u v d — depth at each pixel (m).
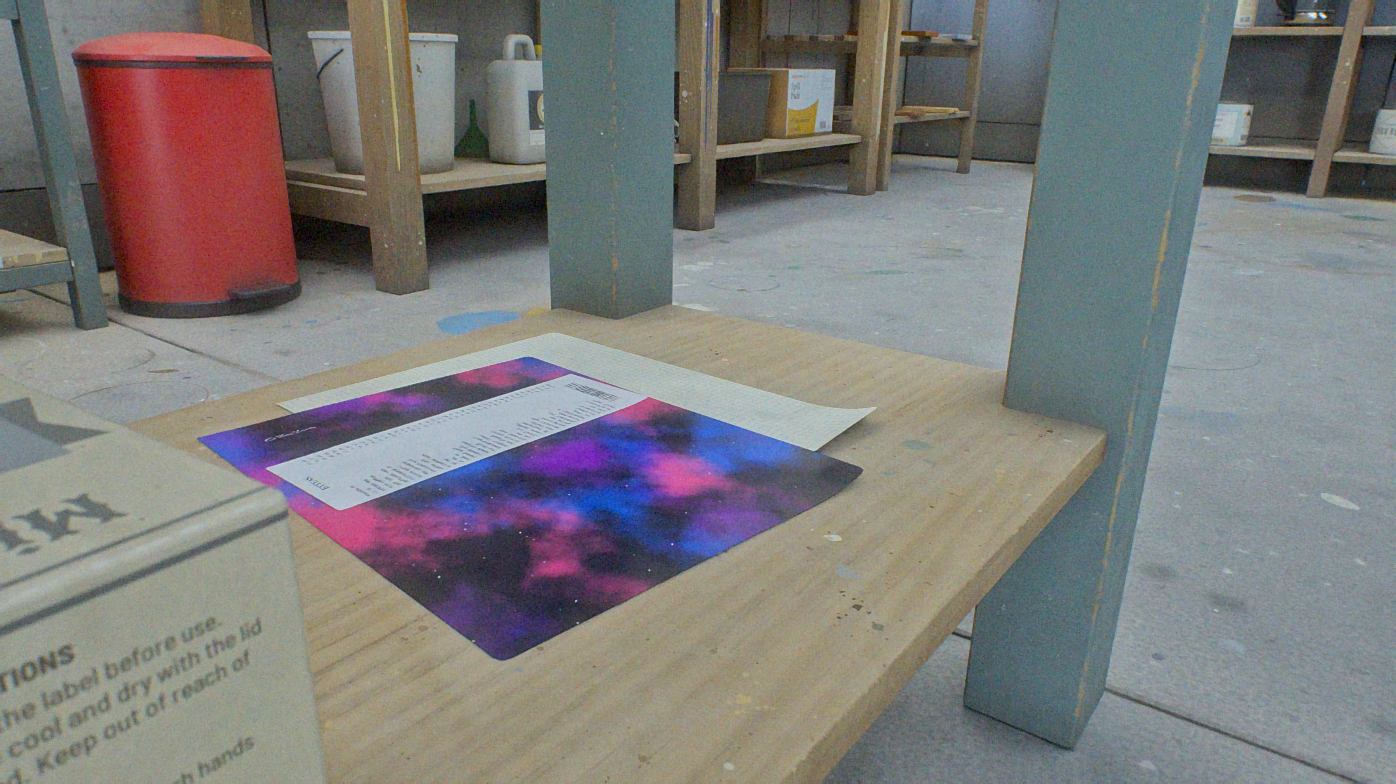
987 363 1.396
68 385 1.234
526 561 0.387
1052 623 0.592
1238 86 3.653
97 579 0.147
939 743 0.614
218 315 1.562
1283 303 1.787
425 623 0.345
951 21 4.235
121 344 1.409
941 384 0.612
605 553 0.393
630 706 0.303
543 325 0.729
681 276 1.916
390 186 1.657
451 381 0.597
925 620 0.353
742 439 0.509
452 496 0.442
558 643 0.335
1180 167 0.485
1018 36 4.083
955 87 4.302
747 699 0.307
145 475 0.177
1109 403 0.535
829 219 2.640
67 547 0.151
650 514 0.427
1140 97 0.485
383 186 1.664
